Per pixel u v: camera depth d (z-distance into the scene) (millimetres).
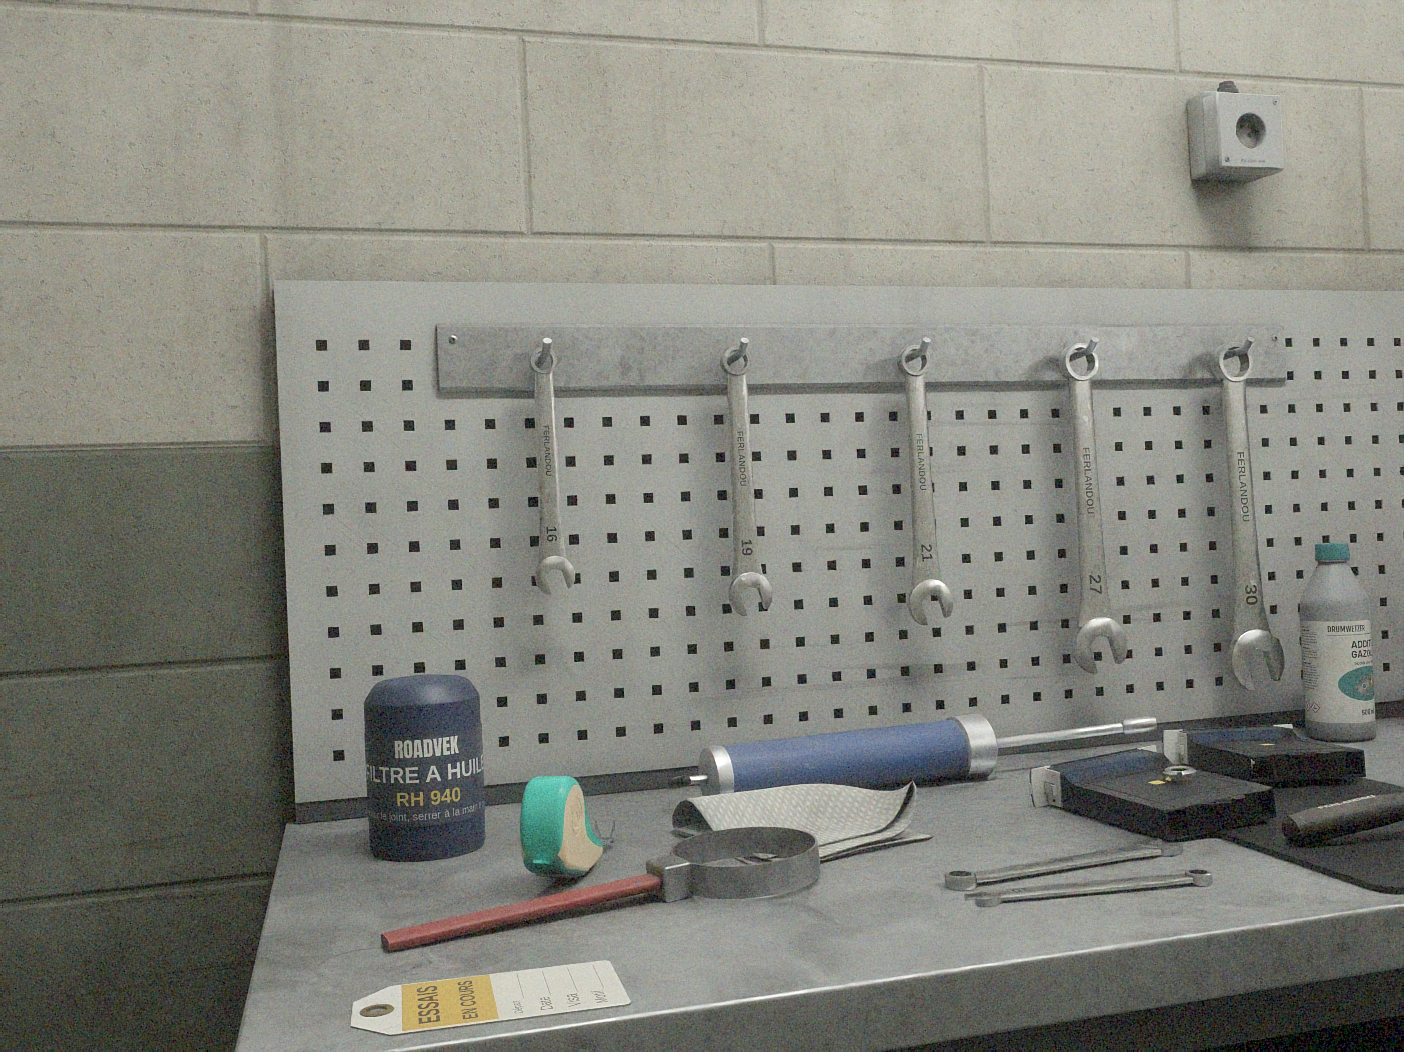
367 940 814
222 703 1178
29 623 1137
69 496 1148
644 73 1295
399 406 1204
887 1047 701
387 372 1201
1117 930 768
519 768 1227
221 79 1188
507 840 1073
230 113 1190
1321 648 1361
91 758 1148
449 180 1242
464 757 1031
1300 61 1505
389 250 1226
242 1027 673
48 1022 1135
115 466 1158
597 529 1251
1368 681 1353
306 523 1180
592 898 846
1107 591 1347
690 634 1274
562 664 1240
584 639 1246
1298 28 1505
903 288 1342
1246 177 1456
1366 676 1352
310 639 1179
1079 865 904
